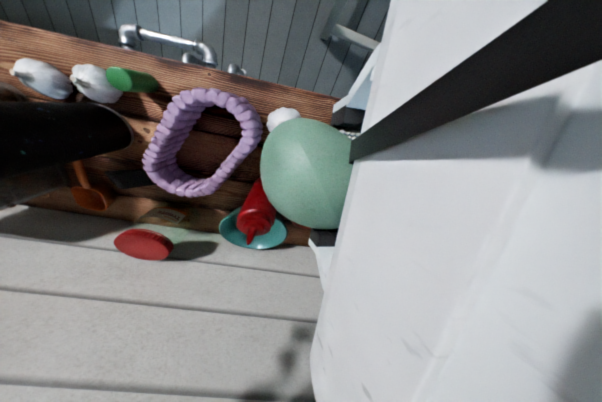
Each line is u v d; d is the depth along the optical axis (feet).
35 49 0.888
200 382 0.835
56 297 1.019
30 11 2.572
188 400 0.781
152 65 0.914
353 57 2.782
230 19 2.562
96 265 1.224
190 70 0.922
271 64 2.866
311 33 2.627
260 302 1.217
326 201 0.260
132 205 1.513
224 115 1.052
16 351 0.810
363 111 0.272
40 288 1.042
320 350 0.216
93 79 0.849
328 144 0.259
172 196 1.441
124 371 0.819
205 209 1.517
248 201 0.965
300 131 0.270
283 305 1.229
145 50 2.805
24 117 0.691
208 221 1.606
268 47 2.739
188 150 1.192
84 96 1.011
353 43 2.421
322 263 0.297
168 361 0.876
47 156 0.751
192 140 1.149
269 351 0.988
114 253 1.329
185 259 1.400
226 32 2.648
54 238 1.342
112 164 1.276
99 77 0.859
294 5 2.458
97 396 0.743
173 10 2.523
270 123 0.964
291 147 0.264
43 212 1.539
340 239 0.193
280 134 0.282
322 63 2.839
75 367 0.802
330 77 2.949
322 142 0.259
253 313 1.146
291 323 1.137
